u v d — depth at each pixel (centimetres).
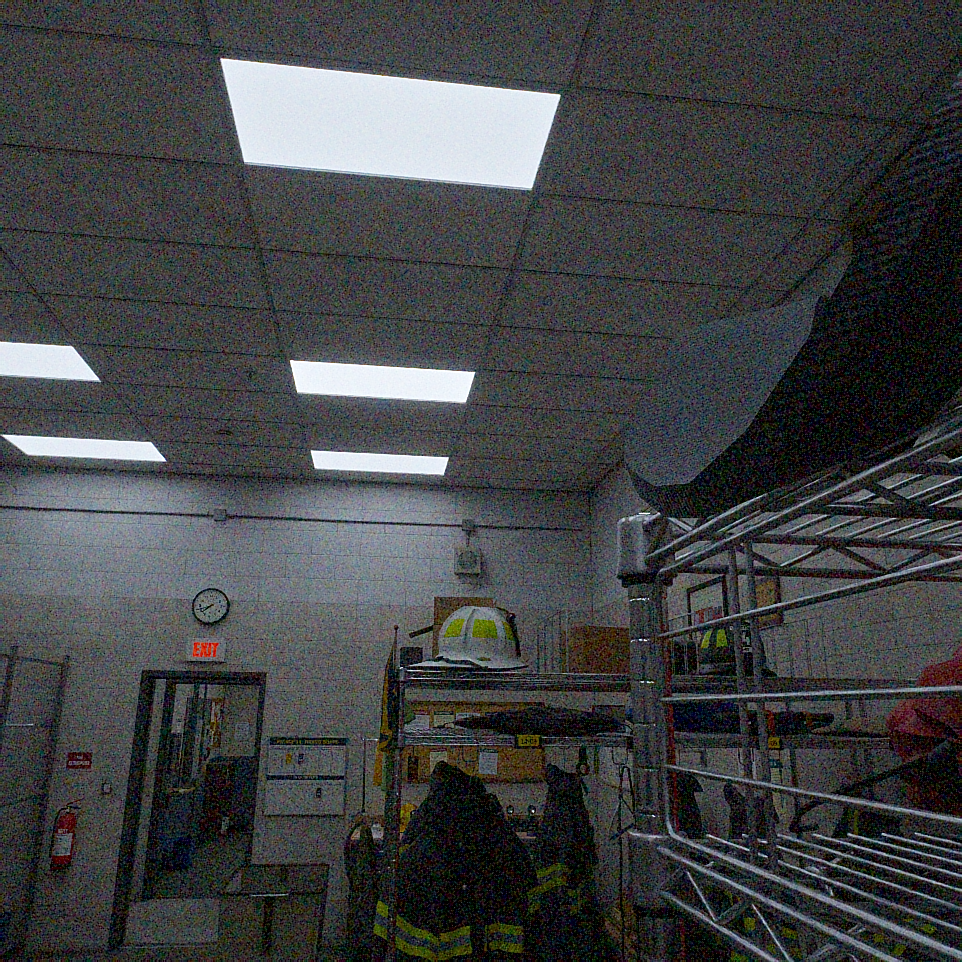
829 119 293.4
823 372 12.0
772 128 298.3
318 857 675.8
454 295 421.3
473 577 757.5
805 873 37.8
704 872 39.6
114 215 356.4
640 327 453.8
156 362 507.9
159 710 852.6
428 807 307.1
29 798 624.3
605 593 723.2
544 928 291.1
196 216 356.4
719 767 471.2
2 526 715.3
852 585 28.7
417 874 243.5
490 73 274.4
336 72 275.6
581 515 788.0
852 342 11.6
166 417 603.2
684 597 537.2
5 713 574.4
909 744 46.6
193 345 483.7
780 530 412.8
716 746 252.6
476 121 297.6
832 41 259.2
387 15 252.0
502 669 251.0
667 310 434.2
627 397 554.5
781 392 12.6
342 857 678.3
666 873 45.9
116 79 279.2
